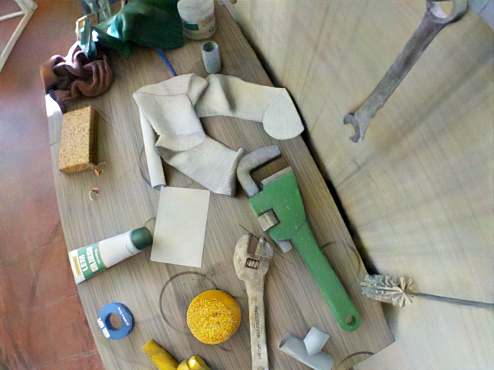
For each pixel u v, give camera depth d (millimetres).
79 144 387
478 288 180
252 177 404
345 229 384
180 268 367
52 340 1029
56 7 1656
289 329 345
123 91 447
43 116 1362
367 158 298
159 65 462
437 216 213
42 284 1103
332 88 309
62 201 391
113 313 347
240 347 338
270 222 356
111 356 328
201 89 429
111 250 345
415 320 303
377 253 358
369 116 209
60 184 399
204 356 334
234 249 375
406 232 271
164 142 398
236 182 388
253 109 433
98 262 350
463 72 136
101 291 355
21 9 1690
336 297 335
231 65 461
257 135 423
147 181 401
